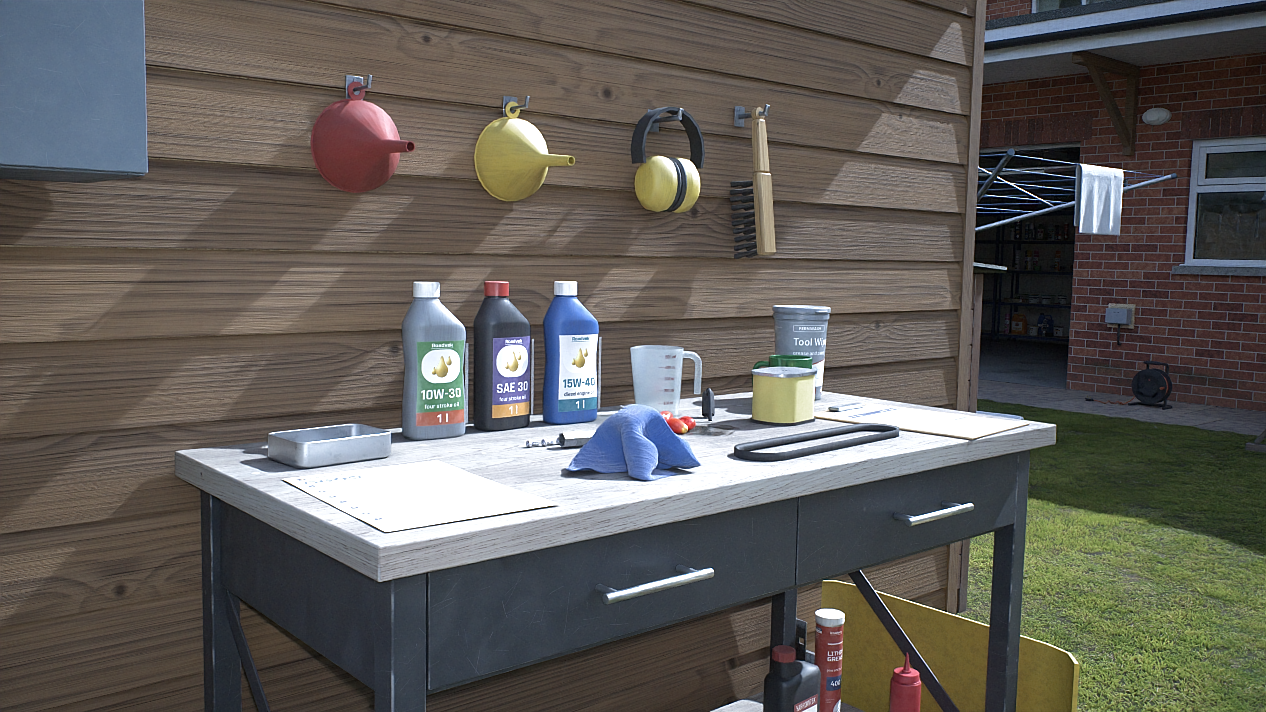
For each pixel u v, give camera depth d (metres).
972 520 1.775
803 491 1.435
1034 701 1.987
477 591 1.141
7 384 1.342
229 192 1.502
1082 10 8.007
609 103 1.928
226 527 1.454
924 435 1.729
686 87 2.050
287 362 1.578
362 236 1.637
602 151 1.928
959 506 1.672
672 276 2.067
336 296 1.618
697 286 2.112
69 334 1.381
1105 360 9.098
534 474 1.369
